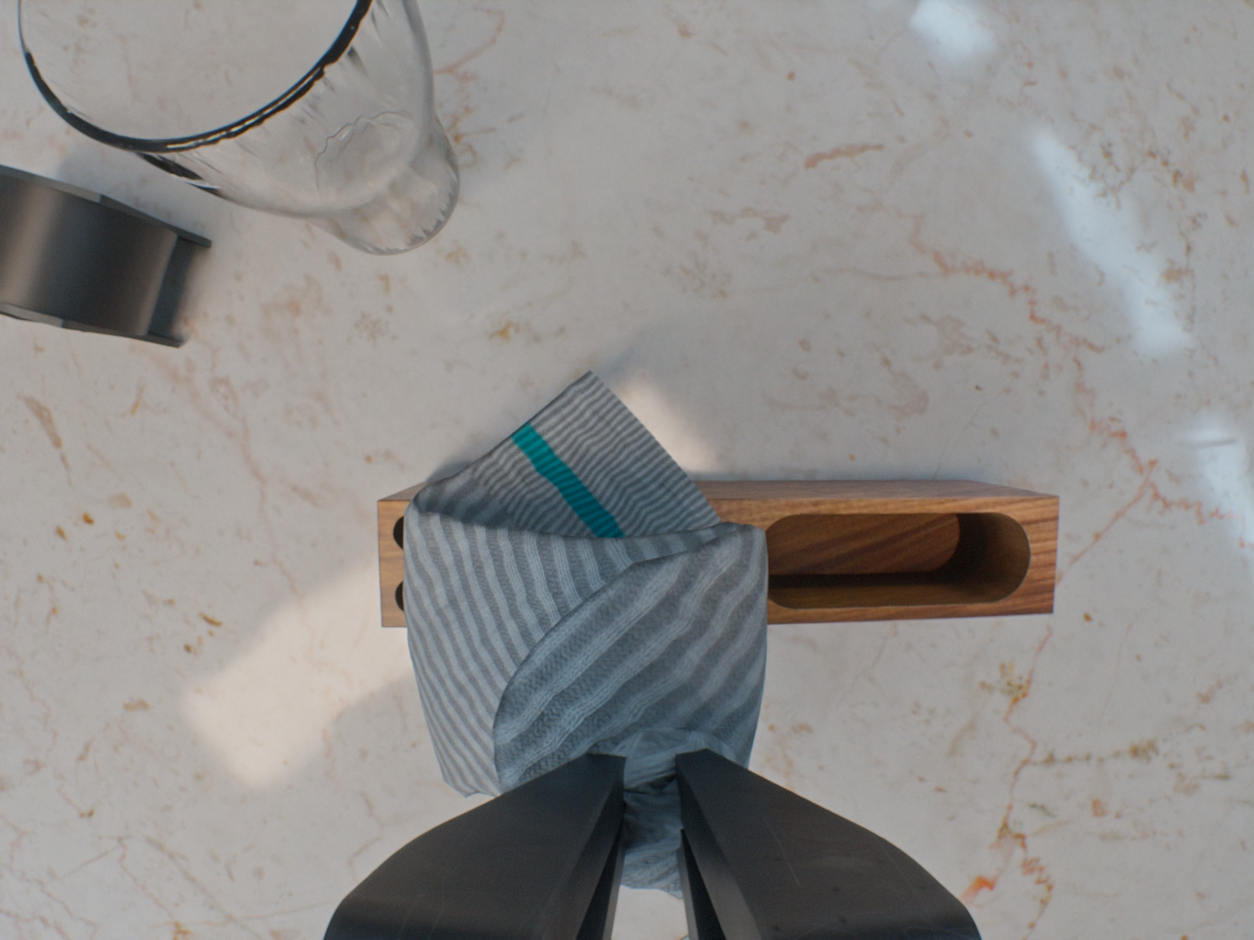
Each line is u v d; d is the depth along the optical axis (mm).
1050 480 272
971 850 281
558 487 203
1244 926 290
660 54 257
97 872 270
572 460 204
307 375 260
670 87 258
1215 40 262
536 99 256
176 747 267
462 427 263
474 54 255
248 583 264
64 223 191
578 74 256
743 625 124
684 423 266
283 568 264
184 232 238
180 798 269
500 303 261
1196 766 282
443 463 264
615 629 117
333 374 260
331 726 269
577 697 118
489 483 202
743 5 256
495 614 165
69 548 261
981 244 265
